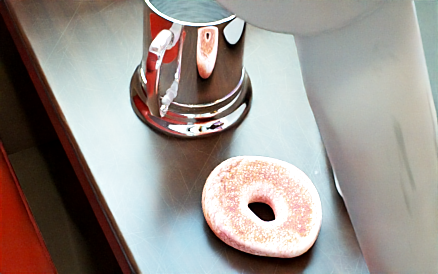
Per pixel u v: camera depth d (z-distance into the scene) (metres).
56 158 1.672
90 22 0.854
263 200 0.720
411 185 0.348
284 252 0.689
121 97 0.798
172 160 0.759
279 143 0.776
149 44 0.728
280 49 0.846
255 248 0.689
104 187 0.738
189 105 0.754
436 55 0.757
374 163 0.337
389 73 0.314
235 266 0.699
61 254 1.546
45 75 0.810
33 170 1.652
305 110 0.801
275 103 0.804
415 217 0.362
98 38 0.841
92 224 1.588
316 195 0.717
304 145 0.777
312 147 0.776
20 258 1.017
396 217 0.360
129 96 0.799
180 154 0.763
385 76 0.315
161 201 0.732
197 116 0.763
